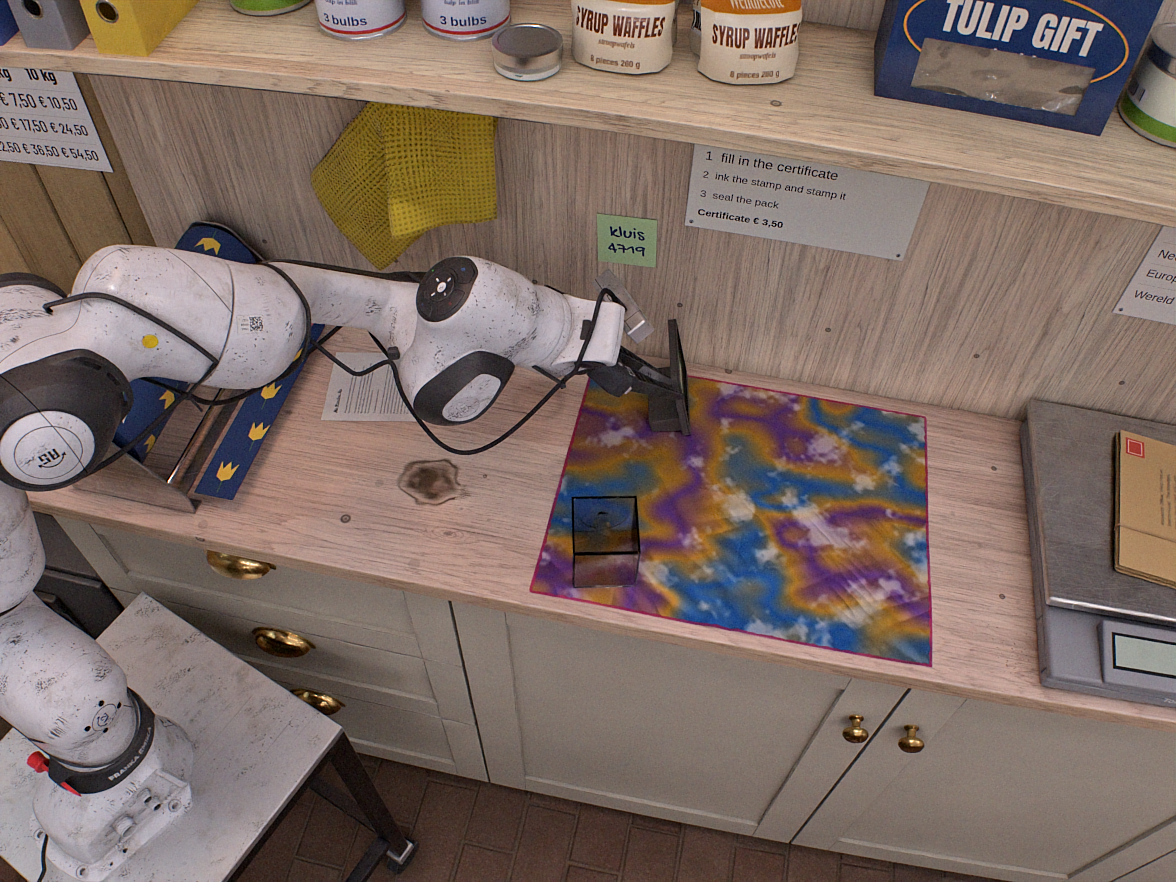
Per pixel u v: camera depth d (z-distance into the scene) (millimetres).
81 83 1156
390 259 1165
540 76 806
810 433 1248
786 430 1249
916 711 1148
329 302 907
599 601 1085
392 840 1574
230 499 1118
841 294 1168
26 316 688
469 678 1344
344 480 1178
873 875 1747
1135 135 802
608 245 1181
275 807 1117
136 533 1149
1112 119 817
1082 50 740
